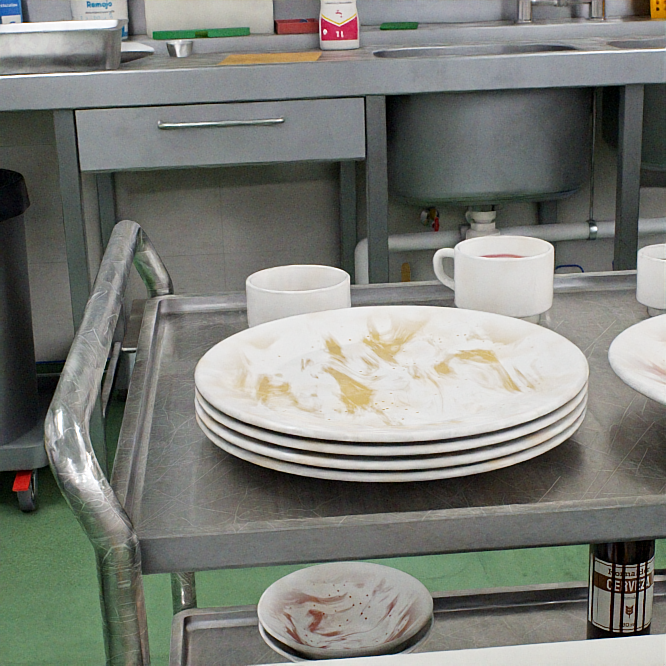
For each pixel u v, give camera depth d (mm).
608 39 3001
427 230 3381
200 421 853
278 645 1144
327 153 2562
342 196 3276
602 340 1057
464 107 2632
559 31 3049
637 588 1160
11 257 2730
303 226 3349
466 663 531
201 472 826
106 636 702
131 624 697
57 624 2310
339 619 1215
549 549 2525
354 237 3312
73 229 2565
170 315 1166
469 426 763
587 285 1200
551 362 884
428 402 839
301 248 3367
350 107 2538
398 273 3410
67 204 2549
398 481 761
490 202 2722
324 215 3345
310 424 787
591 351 1031
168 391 974
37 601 2392
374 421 810
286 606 1197
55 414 691
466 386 866
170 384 988
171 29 3037
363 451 757
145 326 1088
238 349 928
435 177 2676
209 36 2993
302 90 2508
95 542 682
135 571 692
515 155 2671
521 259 1063
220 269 3365
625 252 2679
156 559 714
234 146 2542
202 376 864
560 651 538
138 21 3132
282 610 1189
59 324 3374
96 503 674
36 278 3331
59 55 2502
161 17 3027
